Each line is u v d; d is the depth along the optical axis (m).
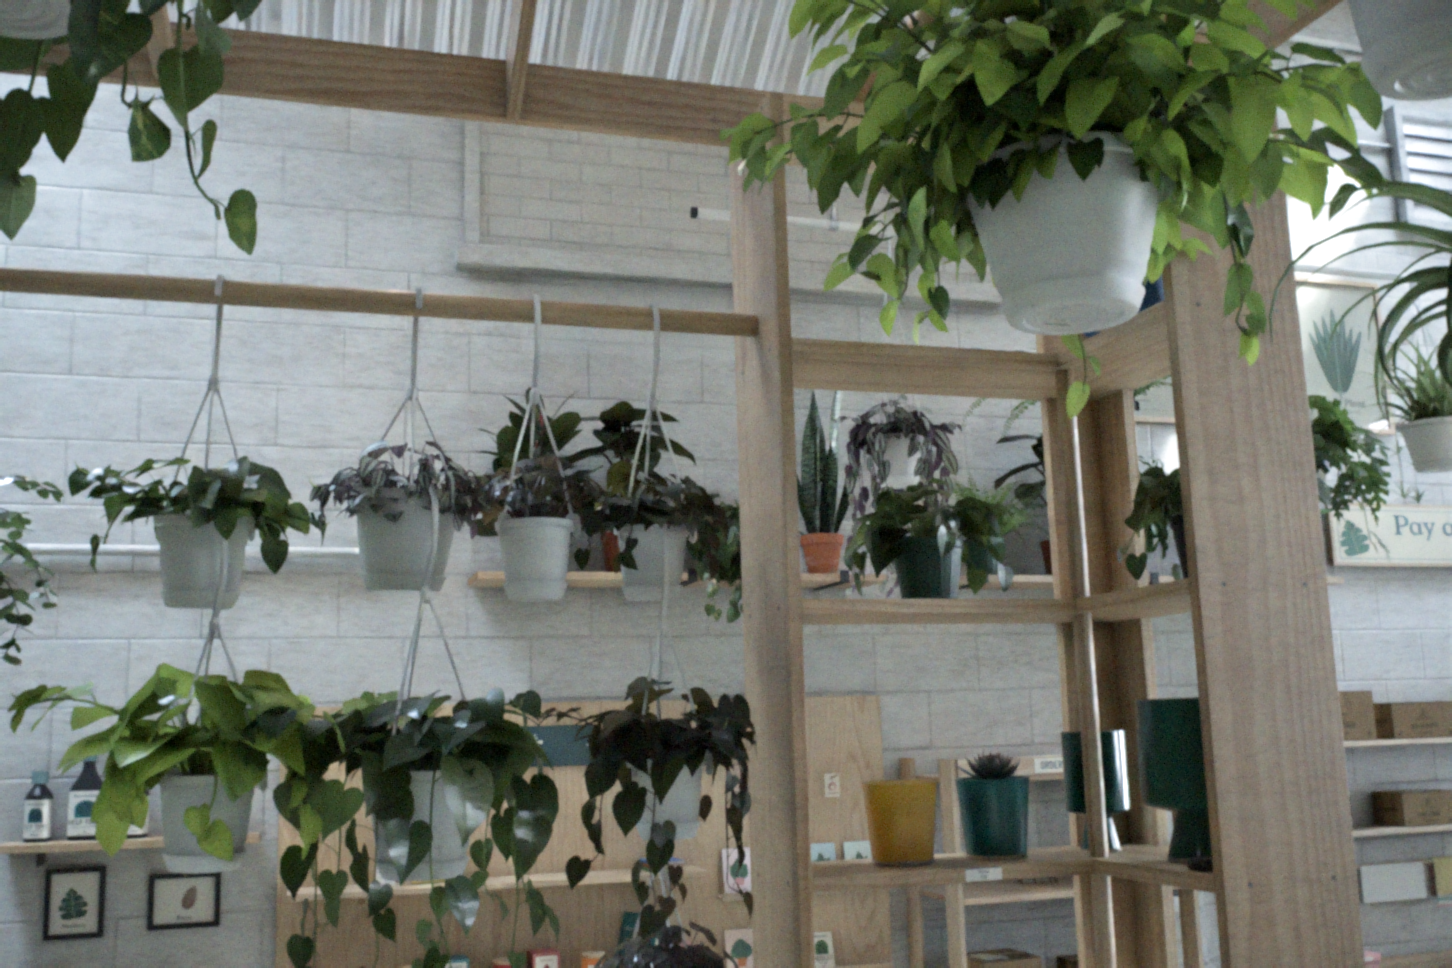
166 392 4.222
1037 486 4.818
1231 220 1.325
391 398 4.429
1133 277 1.308
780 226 1.803
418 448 4.427
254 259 4.374
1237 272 1.328
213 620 1.563
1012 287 1.331
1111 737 1.862
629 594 1.767
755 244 1.875
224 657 4.139
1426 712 5.221
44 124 0.970
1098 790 1.809
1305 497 1.654
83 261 4.215
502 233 4.627
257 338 4.334
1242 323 1.671
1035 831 4.848
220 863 1.498
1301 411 1.675
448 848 1.555
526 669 4.408
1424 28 0.872
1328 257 5.712
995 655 4.921
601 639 4.499
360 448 4.371
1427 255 0.913
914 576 1.848
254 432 4.281
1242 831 1.546
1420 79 0.920
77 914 3.892
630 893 4.362
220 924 4.007
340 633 4.254
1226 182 1.310
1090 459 2.081
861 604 1.744
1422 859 5.166
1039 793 4.878
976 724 4.851
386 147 4.570
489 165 4.656
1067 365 1.889
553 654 4.443
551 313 1.770
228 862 1.505
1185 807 1.680
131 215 4.283
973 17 1.369
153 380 4.217
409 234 4.542
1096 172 1.278
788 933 1.682
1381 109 1.221
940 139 1.296
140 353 4.219
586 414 4.618
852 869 1.744
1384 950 5.201
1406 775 5.373
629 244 4.760
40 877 3.887
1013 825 1.807
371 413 4.401
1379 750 5.354
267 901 4.056
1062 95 1.283
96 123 4.299
